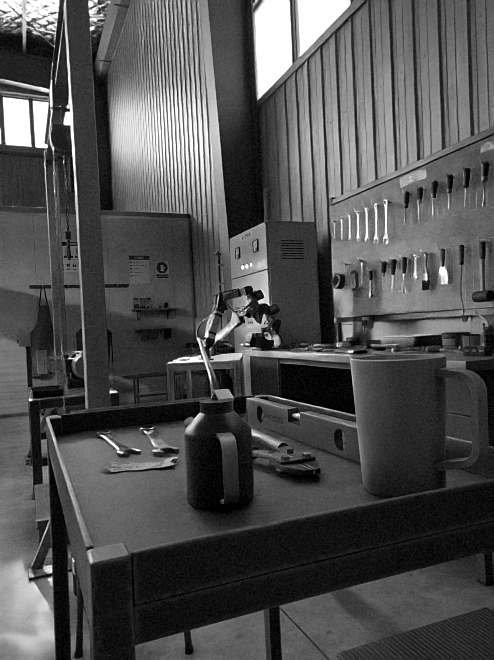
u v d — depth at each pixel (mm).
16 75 13935
